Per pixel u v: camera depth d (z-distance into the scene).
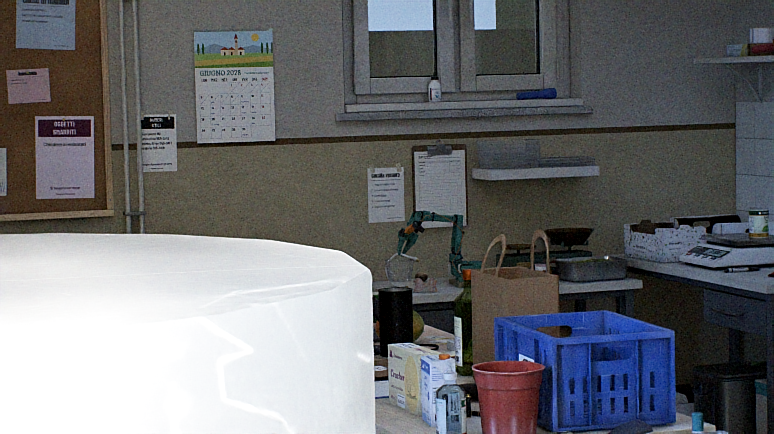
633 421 3.823
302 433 0.136
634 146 7.069
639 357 3.993
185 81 6.434
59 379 0.119
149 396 0.123
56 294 0.140
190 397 0.125
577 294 6.489
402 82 6.795
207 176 6.485
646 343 3.995
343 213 6.673
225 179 6.509
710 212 7.207
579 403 3.961
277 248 0.174
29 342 0.117
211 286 0.143
